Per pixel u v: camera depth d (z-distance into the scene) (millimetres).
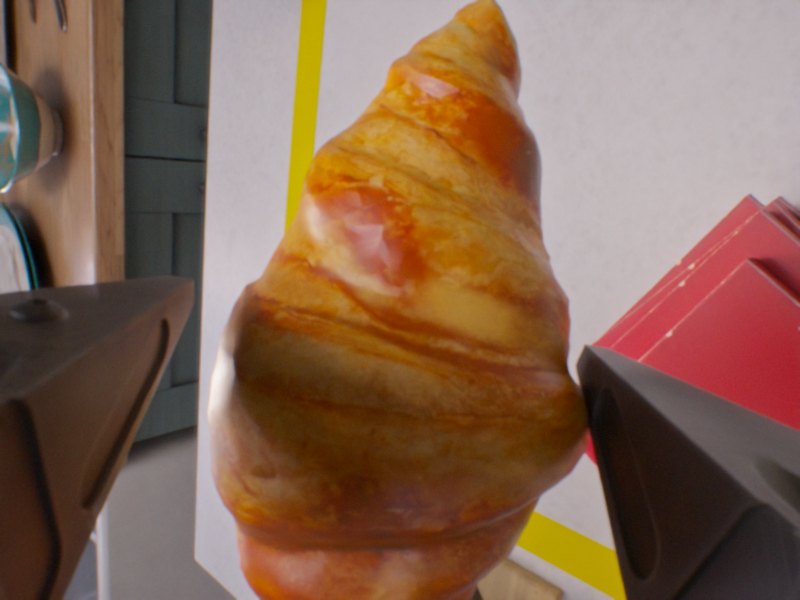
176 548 941
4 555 54
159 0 745
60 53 733
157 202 803
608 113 360
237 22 583
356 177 92
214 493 713
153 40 751
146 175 784
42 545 61
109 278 756
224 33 598
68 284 798
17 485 54
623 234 363
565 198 384
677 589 68
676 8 329
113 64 702
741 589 60
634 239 359
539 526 424
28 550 58
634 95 349
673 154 339
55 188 790
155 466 881
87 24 677
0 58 809
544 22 380
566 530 411
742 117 315
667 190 343
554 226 391
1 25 801
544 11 379
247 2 569
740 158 317
